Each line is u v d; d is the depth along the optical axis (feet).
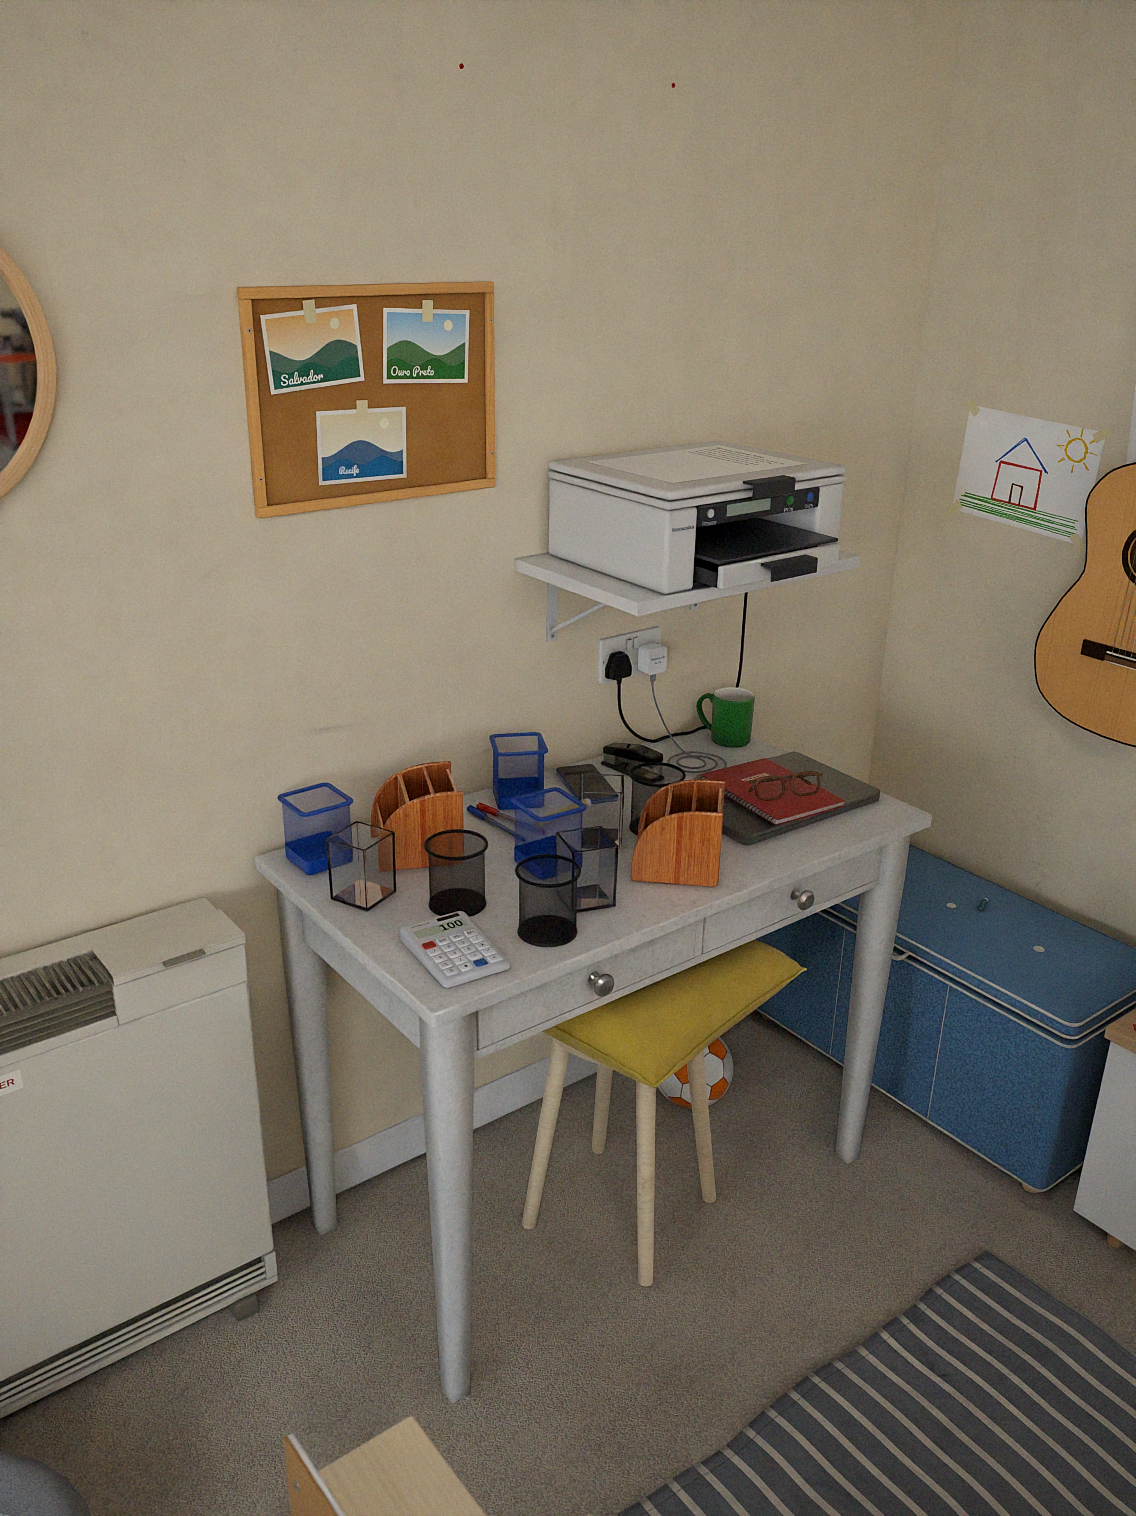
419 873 6.390
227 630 6.096
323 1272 7.146
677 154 6.780
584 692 7.633
